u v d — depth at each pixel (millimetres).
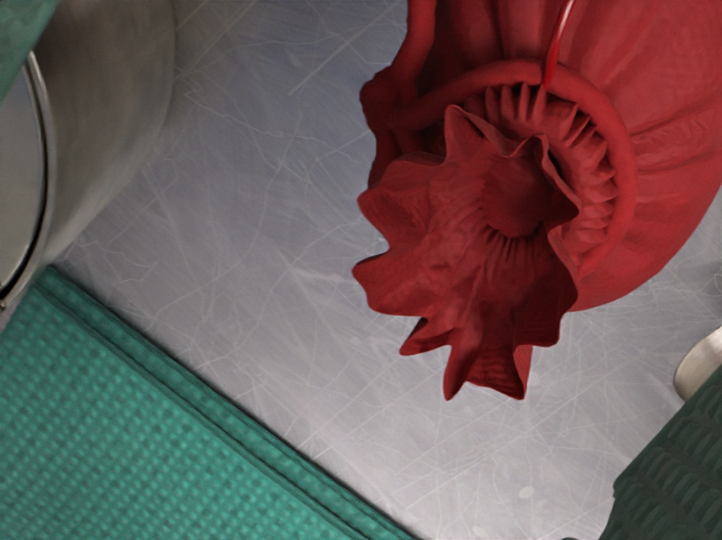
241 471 366
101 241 344
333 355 349
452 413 351
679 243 266
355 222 327
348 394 354
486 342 239
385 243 329
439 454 359
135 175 332
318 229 330
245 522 375
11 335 357
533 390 343
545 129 225
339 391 354
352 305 340
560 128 225
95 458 373
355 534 372
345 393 354
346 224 328
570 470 353
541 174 230
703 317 323
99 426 367
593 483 354
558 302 231
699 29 235
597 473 352
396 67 239
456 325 239
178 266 343
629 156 230
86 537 389
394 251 217
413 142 240
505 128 226
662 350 330
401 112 239
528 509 362
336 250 332
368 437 360
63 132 276
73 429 369
